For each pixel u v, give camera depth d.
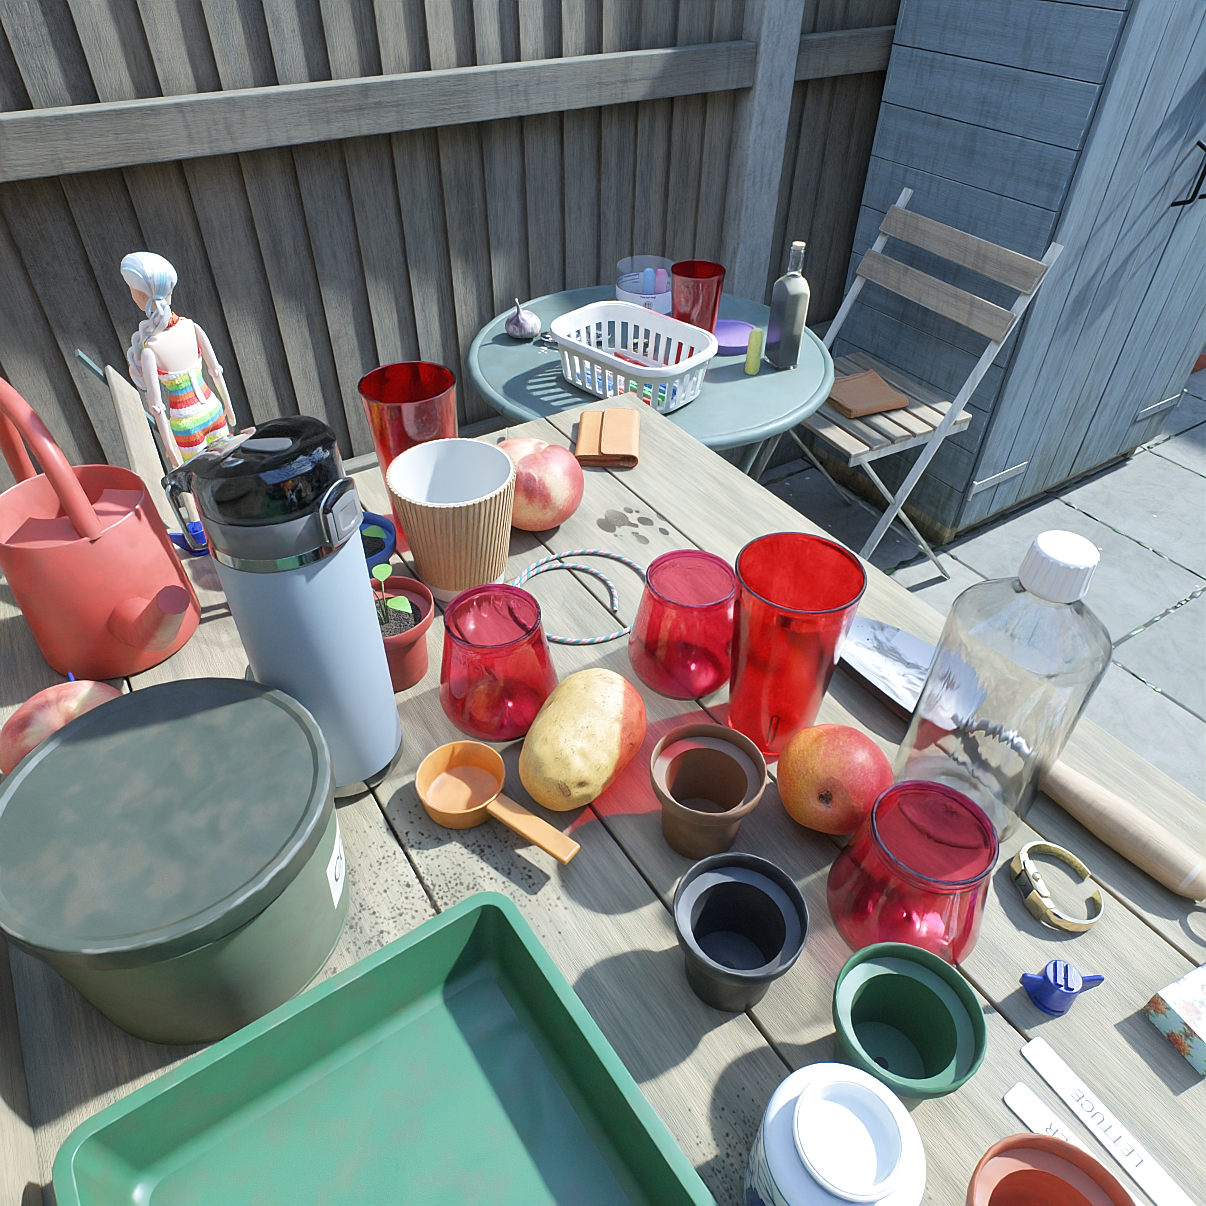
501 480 0.733
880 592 0.762
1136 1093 0.455
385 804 0.586
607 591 0.758
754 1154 0.392
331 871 0.478
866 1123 0.372
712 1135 0.437
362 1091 0.448
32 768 0.458
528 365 1.378
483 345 1.432
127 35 1.189
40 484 0.660
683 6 1.591
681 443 0.949
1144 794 0.601
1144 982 0.500
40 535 0.598
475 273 1.666
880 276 1.852
